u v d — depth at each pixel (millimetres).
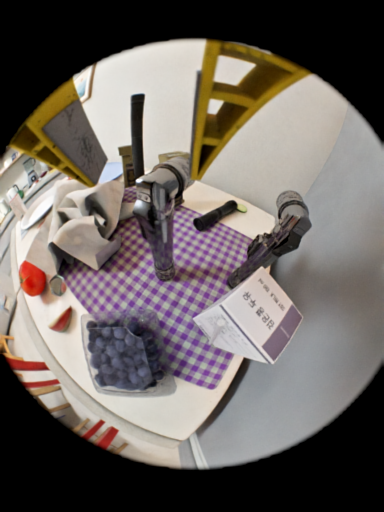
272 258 110
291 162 248
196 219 232
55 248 127
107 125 337
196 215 272
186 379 115
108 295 158
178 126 302
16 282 97
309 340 93
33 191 499
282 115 152
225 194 346
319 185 186
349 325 50
